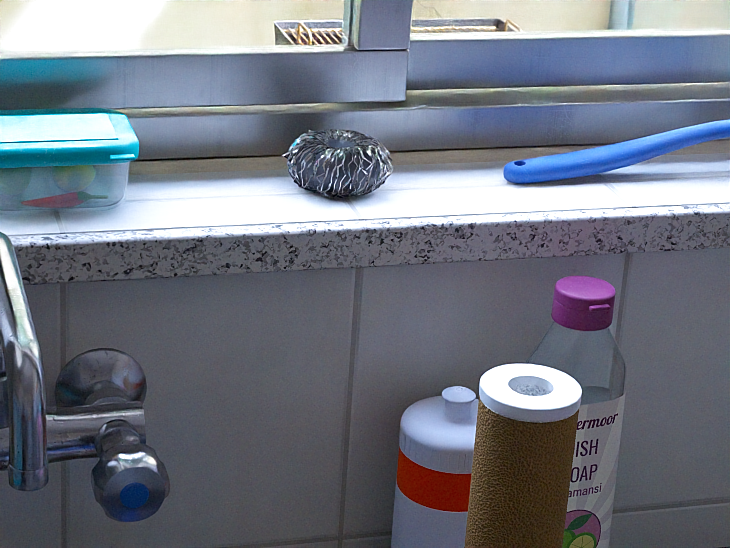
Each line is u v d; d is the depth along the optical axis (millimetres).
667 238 1264
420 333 1258
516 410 1062
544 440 1069
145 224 1177
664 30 1414
